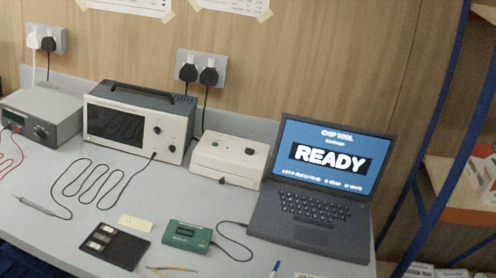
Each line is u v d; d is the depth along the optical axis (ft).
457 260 2.232
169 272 2.068
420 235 1.931
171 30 3.570
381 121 2.646
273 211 2.409
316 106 2.963
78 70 4.251
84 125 3.534
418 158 2.436
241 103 3.347
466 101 2.171
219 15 3.292
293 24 2.951
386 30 2.517
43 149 3.474
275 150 2.694
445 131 2.307
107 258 2.196
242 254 2.133
